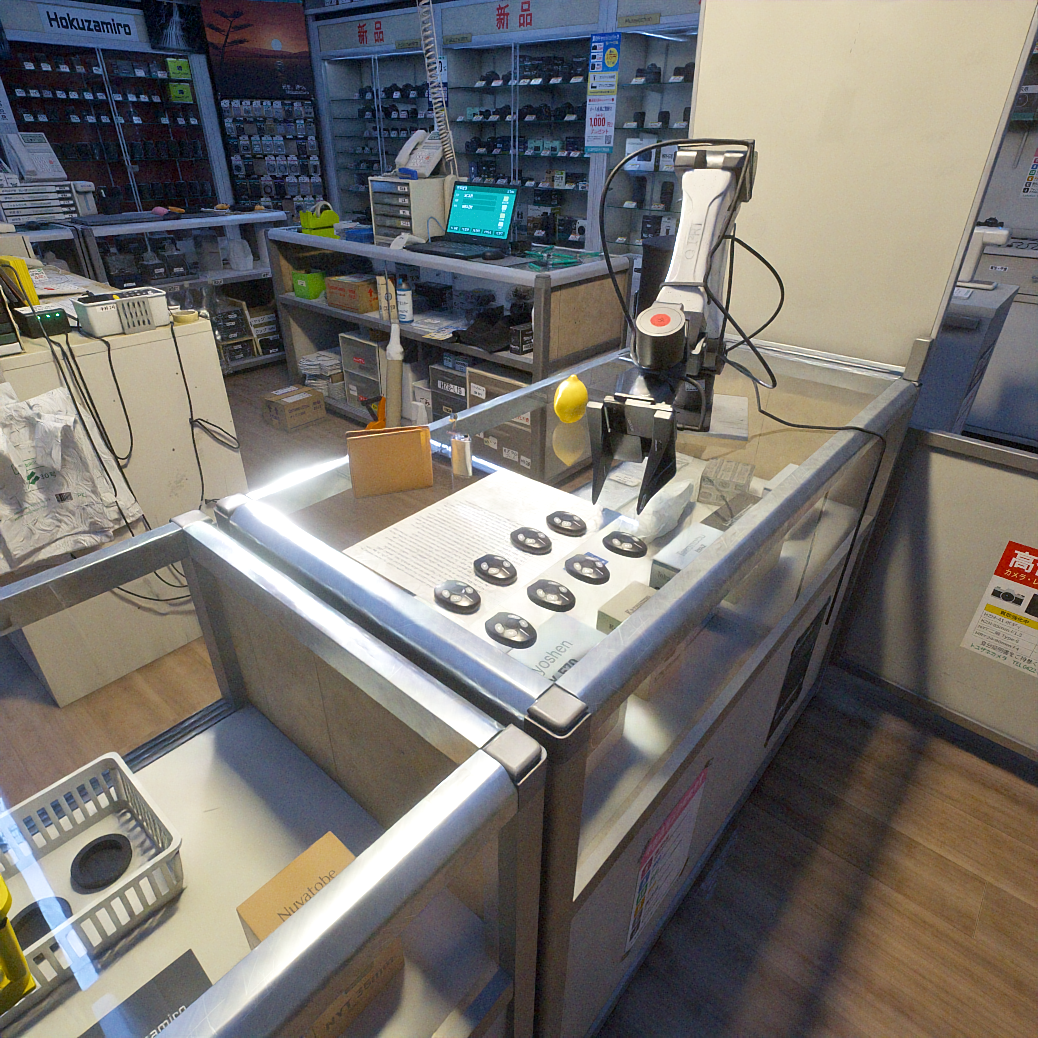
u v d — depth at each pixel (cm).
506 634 63.9
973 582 148.1
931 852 143.5
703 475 151.5
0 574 149.4
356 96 530.2
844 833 147.1
